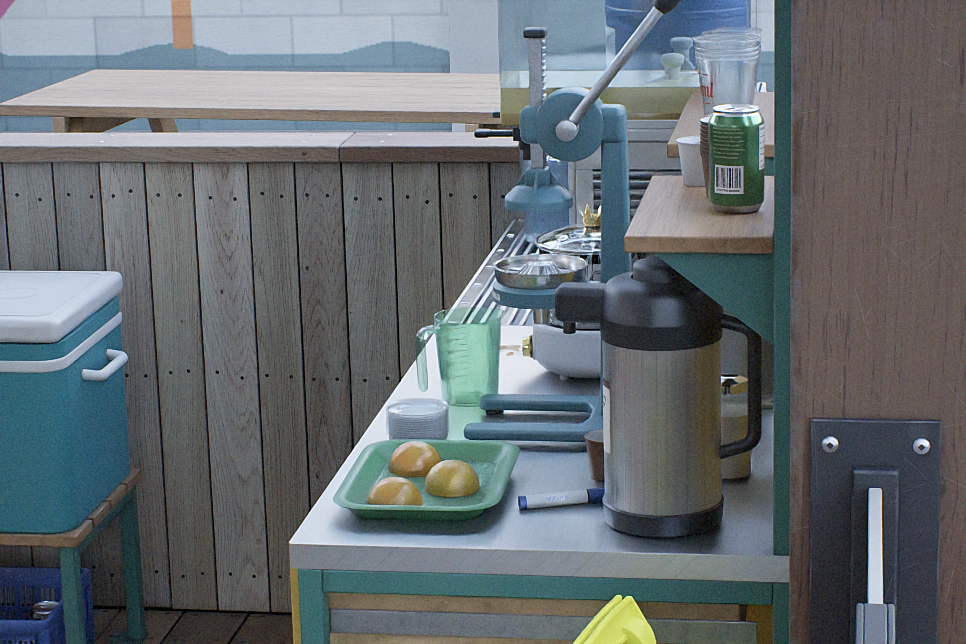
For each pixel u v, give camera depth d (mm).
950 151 1092
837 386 1127
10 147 4892
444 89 7081
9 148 4893
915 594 1142
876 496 1111
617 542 2885
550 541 2895
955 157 1093
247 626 5018
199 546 5064
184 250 4909
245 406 4971
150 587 5104
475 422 3388
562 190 3257
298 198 4844
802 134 1101
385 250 4842
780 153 2708
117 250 4930
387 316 4875
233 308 4923
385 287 4861
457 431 3348
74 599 4540
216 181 4862
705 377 2861
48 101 7070
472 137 4833
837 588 1147
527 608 2929
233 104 6917
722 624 2886
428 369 3668
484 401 3415
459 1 9239
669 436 2860
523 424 3292
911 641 1148
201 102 6970
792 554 1153
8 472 4491
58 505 4498
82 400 4554
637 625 2426
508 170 4763
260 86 7240
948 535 1136
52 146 4879
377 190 4814
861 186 1102
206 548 5063
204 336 4947
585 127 3214
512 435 3267
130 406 5010
